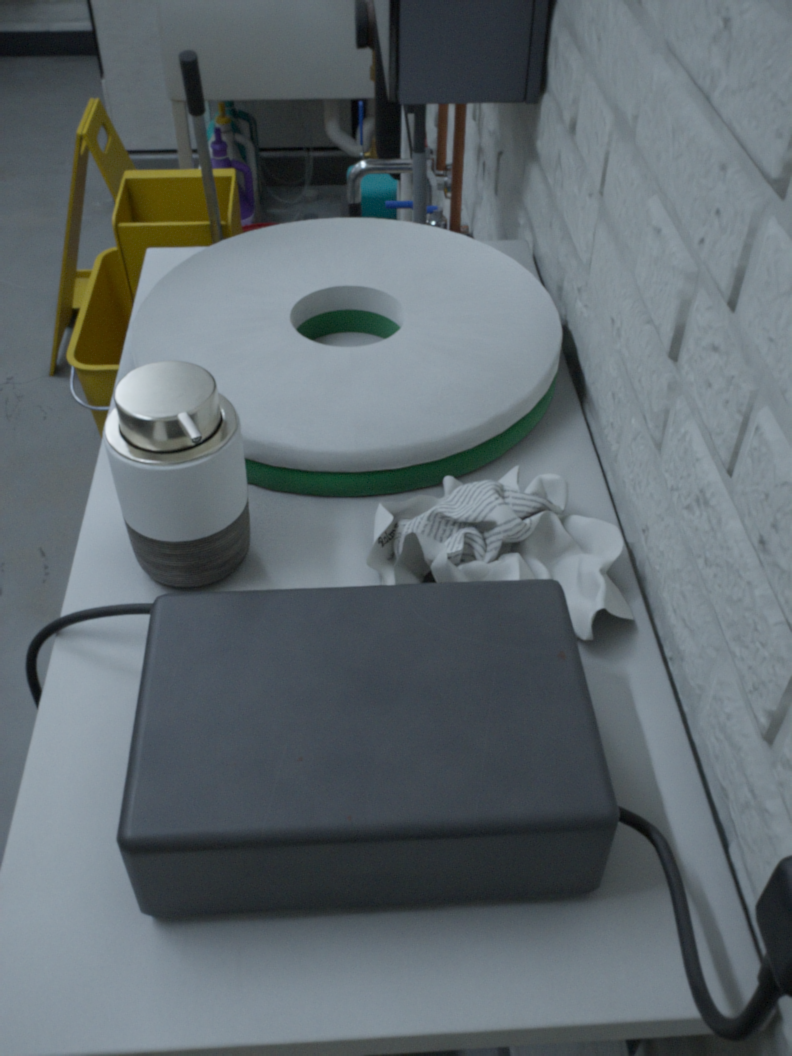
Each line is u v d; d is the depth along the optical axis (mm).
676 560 590
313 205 3025
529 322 789
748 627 482
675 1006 458
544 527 660
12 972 466
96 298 2130
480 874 466
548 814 444
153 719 478
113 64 2930
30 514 2197
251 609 528
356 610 528
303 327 831
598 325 753
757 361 473
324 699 487
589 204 758
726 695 513
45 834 517
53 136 3643
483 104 1257
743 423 488
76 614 601
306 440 680
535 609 530
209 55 2354
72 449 2359
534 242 989
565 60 805
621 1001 459
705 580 537
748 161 475
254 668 500
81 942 477
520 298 815
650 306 611
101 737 560
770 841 463
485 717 480
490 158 1203
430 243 880
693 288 553
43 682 1868
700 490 541
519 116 1043
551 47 875
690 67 534
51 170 3440
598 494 710
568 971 469
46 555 2107
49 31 4166
